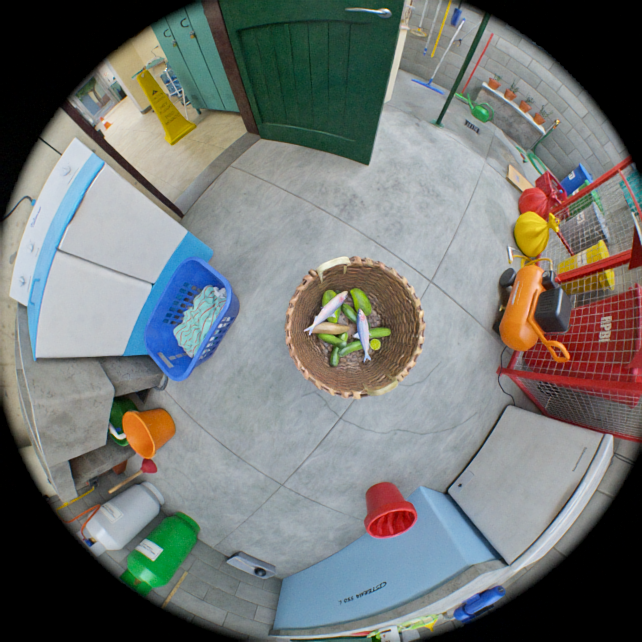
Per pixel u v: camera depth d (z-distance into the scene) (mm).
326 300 921
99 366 544
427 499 787
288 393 992
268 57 462
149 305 765
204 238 1075
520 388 923
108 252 428
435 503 746
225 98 939
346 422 977
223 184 1116
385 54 357
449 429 968
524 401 975
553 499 246
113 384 585
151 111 1347
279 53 436
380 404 987
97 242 364
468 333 1025
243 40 321
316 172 1121
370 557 647
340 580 557
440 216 1096
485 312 1037
